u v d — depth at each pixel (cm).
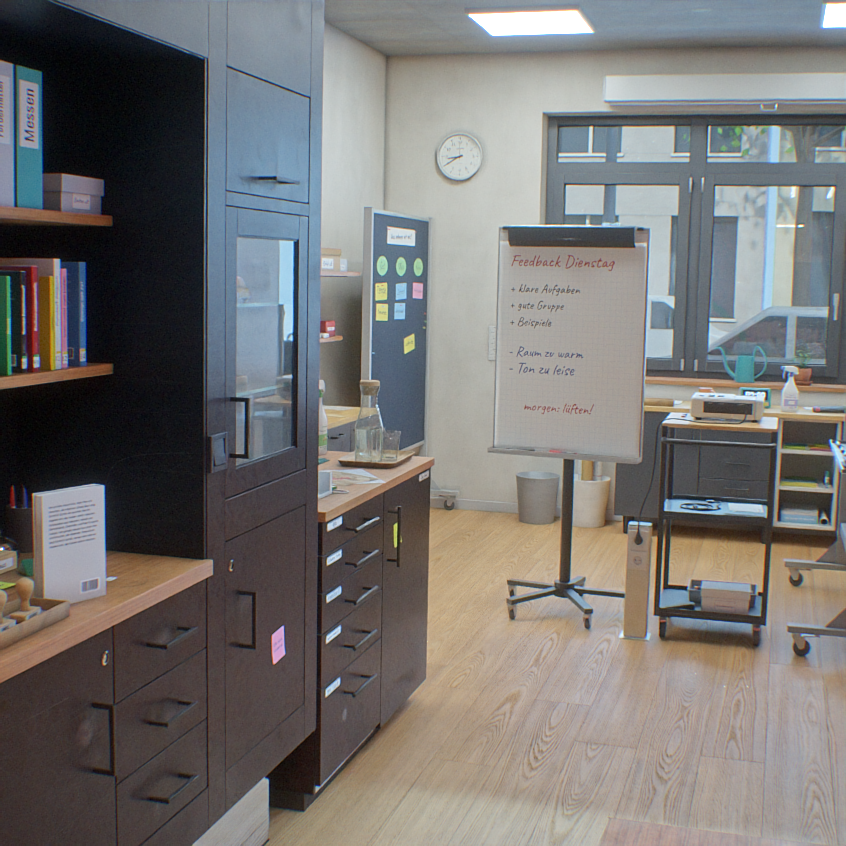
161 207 262.3
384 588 400.2
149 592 241.9
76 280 257.4
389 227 726.3
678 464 737.8
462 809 360.6
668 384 775.3
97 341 270.1
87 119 265.0
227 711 284.1
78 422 273.6
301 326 315.7
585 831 347.3
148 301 265.5
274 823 348.4
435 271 812.8
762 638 539.7
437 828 347.6
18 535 269.9
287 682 319.2
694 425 522.4
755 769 393.5
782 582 641.3
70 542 229.4
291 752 352.3
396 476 403.0
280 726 315.8
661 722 434.9
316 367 327.2
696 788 378.1
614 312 546.8
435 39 745.6
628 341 545.8
